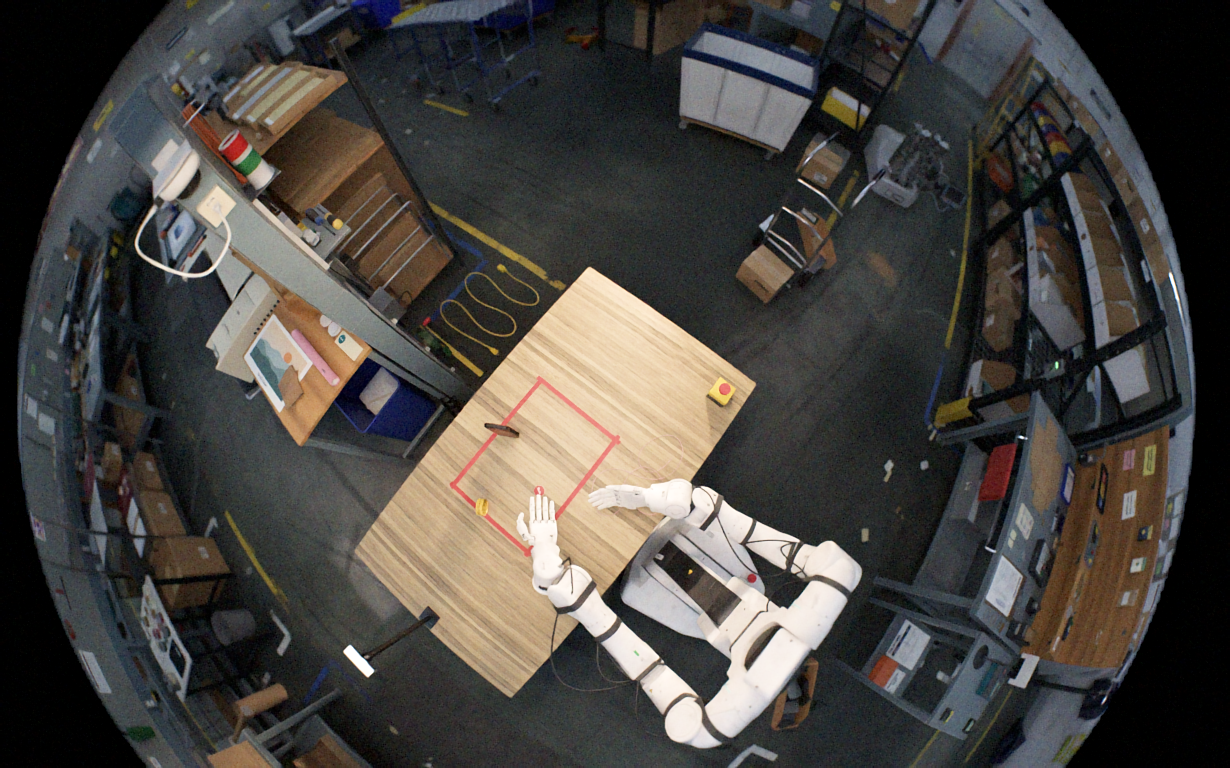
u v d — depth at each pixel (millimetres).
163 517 1487
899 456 1922
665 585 1358
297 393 1089
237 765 555
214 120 982
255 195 562
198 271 1261
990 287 1962
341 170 1171
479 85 2799
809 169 2373
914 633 1383
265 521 1830
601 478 1196
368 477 1917
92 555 708
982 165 2535
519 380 1279
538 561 888
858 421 1980
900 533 1805
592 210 2344
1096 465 853
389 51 3200
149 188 2802
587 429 1236
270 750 1189
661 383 1273
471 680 1640
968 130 2955
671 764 1501
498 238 2296
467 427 1239
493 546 1141
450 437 1230
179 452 1929
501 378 1281
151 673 702
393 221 1879
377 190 1616
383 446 1962
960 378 1897
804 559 815
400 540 1141
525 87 2758
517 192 2398
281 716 1458
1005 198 2366
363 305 1004
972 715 755
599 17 2532
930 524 1807
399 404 1655
